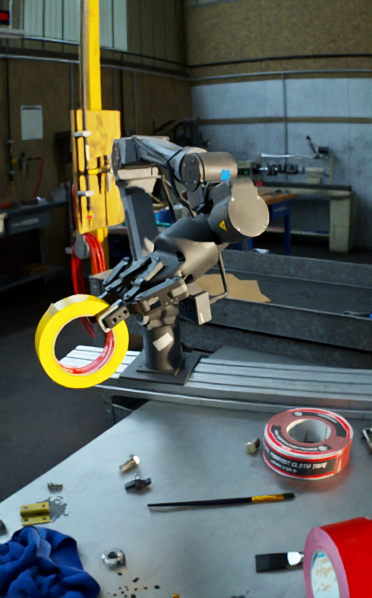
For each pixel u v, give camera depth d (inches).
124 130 224.33
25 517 22.26
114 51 206.81
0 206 166.22
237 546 20.43
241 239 22.87
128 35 227.20
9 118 165.11
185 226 23.39
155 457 27.92
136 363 36.70
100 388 35.78
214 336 48.20
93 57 92.22
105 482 25.58
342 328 39.40
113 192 103.82
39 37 179.46
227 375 34.72
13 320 152.73
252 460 27.19
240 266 64.35
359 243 241.93
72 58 188.67
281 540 20.56
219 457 27.68
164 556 19.99
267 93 245.55
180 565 19.39
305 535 20.70
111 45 218.05
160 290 21.30
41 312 159.78
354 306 49.19
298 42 226.21
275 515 22.37
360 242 241.48
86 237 100.34
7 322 151.00
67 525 21.99
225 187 22.40
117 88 216.83
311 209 251.72
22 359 122.88
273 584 17.86
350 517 21.50
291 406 31.72
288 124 244.68
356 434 28.78
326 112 231.23
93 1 88.38
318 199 247.94
